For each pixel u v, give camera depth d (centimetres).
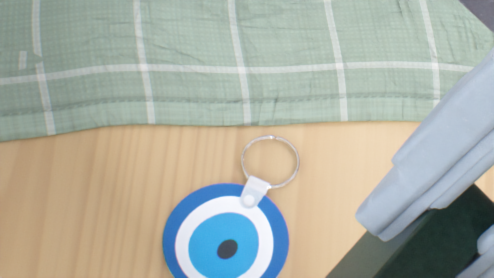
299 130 67.3
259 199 64.7
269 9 68.7
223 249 63.3
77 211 63.8
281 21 68.5
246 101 67.2
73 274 62.2
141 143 66.0
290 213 64.9
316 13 68.9
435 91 68.6
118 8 67.6
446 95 32.6
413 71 68.7
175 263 62.6
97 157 65.4
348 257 35.7
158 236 63.6
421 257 31.4
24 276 61.9
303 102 67.6
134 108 66.5
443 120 30.3
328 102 67.8
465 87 29.6
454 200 32.0
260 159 66.3
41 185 64.3
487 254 31.7
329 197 65.6
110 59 66.7
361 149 67.2
